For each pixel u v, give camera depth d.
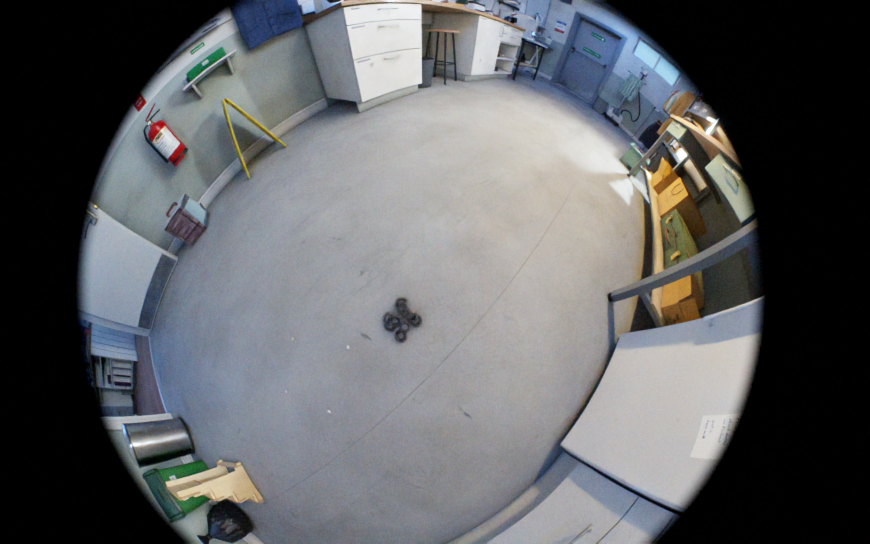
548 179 0.792
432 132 0.878
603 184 0.829
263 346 0.583
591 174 0.846
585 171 0.848
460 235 0.690
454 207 0.724
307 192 0.768
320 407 0.534
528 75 1.700
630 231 0.731
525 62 1.247
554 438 0.484
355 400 0.545
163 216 0.469
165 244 0.586
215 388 0.515
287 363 0.570
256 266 0.671
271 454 0.459
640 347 0.385
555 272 0.653
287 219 0.729
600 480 0.200
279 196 0.774
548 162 0.837
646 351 0.346
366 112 0.983
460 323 0.609
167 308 0.614
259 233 0.717
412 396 0.550
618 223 0.740
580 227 0.715
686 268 0.202
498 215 0.716
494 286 0.639
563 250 0.679
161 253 0.525
